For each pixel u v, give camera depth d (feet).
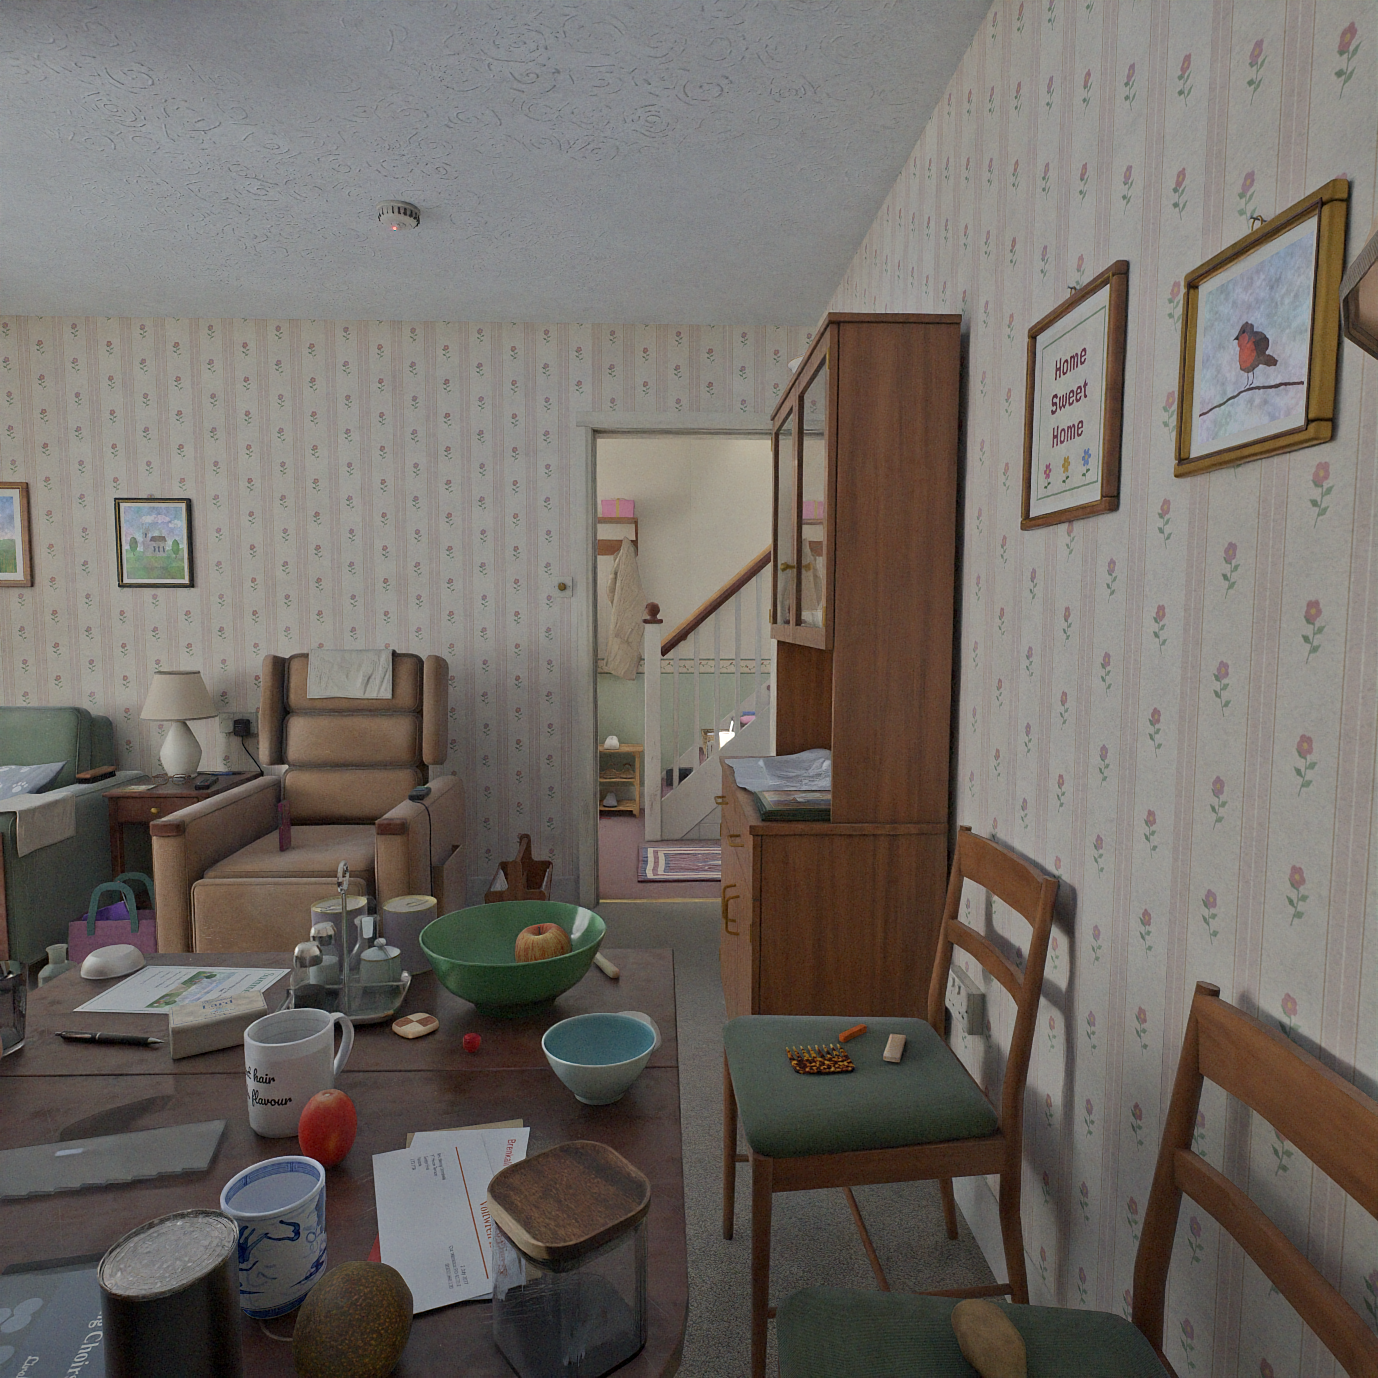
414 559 12.074
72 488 11.854
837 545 6.146
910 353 6.056
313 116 6.982
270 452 11.899
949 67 6.335
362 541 12.032
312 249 9.525
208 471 11.893
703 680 18.921
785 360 12.018
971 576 6.047
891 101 6.756
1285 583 3.020
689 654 18.866
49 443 11.798
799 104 6.799
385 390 11.881
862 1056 5.217
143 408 11.800
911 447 6.108
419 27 5.920
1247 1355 3.214
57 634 12.002
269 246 9.450
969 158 6.087
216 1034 3.395
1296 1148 2.967
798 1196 6.328
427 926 3.869
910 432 6.100
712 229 9.003
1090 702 4.382
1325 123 2.839
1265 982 3.119
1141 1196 3.919
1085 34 4.434
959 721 6.287
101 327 11.700
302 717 10.850
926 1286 5.482
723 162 7.672
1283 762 3.029
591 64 6.313
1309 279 2.864
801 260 9.782
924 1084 4.892
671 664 18.868
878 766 6.282
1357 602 2.709
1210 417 3.373
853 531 6.142
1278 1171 3.053
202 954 4.368
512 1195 2.040
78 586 11.960
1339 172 2.781
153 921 9.842
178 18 5.838
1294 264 2.932
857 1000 6.403
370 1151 2.773
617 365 11.952
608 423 11.973
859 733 6.258
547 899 11.177
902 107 6.835
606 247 9.451
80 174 7.914
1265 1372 3.118
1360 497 2.697
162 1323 1.718
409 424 11.927
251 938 8.763
